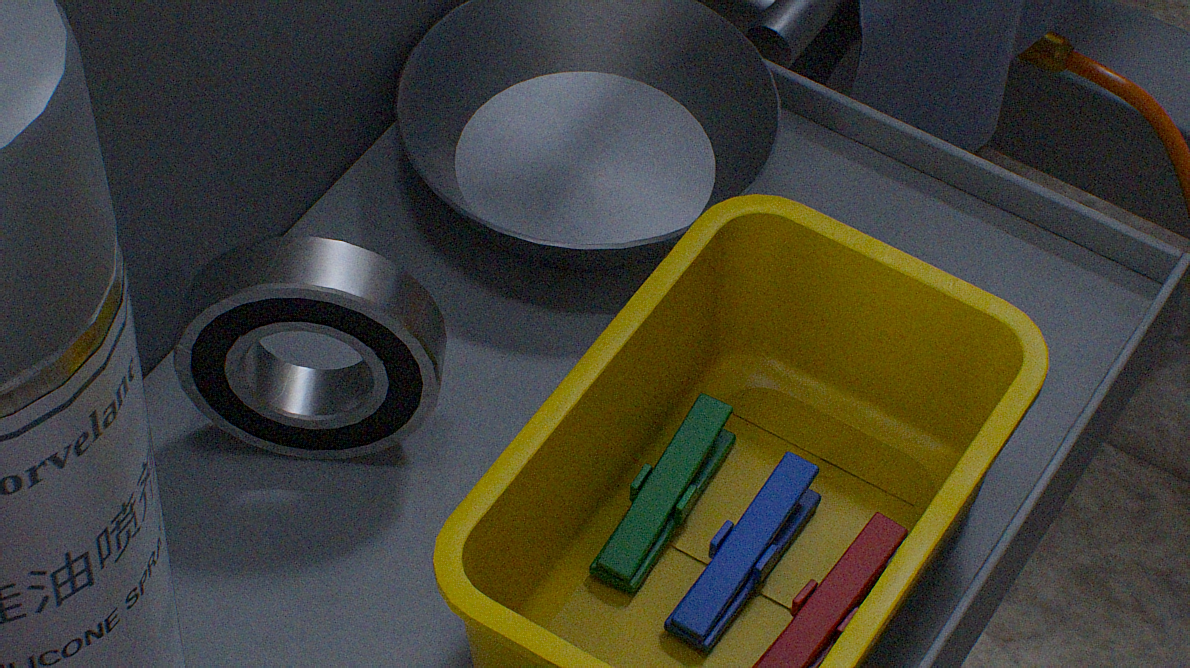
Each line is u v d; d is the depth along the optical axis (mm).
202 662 580
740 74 680
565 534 592
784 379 634
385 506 610
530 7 694
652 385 604
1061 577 1147
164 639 526
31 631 482
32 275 421
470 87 688
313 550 601
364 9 651
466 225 668
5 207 407
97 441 461
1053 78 1125
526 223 664
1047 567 1151
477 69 689
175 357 592
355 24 650
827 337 623
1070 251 671
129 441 475
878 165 688
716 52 686
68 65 415
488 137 684
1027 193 670
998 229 675
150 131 586
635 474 612
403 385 595
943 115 864
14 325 425
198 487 611
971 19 839
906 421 623
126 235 596
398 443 622
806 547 603
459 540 542
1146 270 664
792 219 606
